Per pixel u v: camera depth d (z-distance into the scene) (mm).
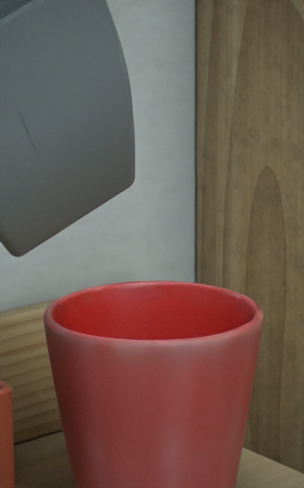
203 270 784
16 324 686
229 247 761
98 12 457
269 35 712
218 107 754
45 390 706
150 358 538
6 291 698
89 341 545
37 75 456
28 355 695
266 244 734
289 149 710
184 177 777
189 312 632
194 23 765
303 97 696
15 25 446
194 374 543
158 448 552
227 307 617
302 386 724
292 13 695
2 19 449
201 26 758
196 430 553
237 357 555
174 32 756
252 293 749
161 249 772
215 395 552
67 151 474
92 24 458
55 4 450
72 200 489
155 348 537
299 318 719
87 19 457
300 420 728
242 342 556
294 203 712
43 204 482
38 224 487
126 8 728
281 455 745
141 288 635
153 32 745
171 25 753
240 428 575
